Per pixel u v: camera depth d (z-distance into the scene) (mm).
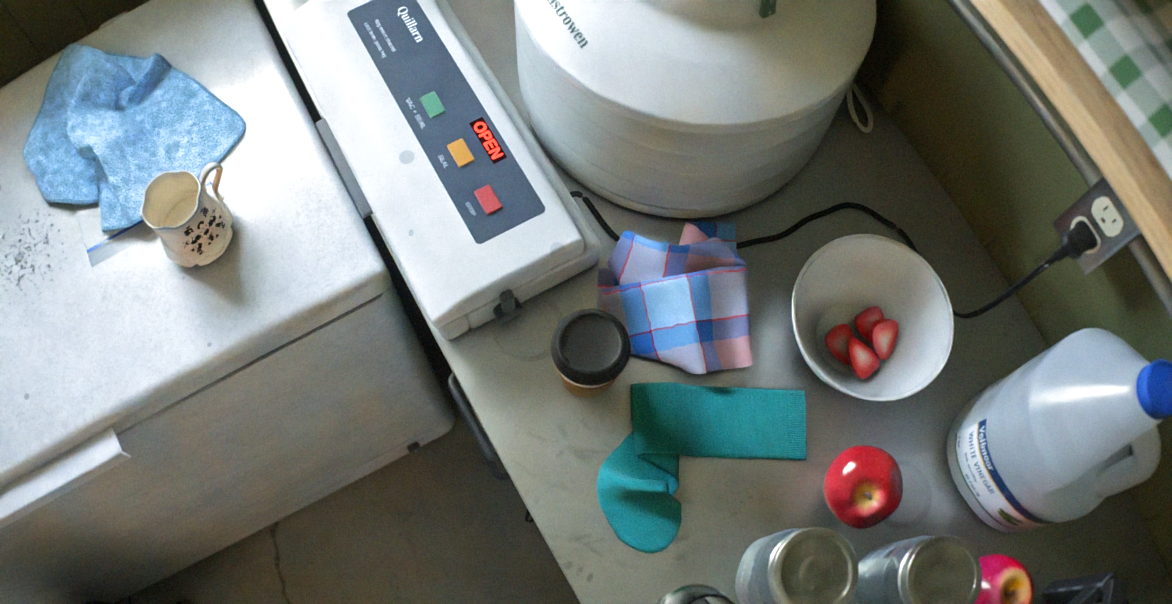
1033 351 832
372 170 813
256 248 927
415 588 1617
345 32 856
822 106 724
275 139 972
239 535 1567
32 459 850
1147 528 766
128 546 1284
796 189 892
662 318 821
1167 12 413
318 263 920
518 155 806
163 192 875
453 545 1645
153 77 990
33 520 990
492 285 766
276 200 946
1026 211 781
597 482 790
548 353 835
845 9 725
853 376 821
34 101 1000
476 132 814
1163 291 615
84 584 1342
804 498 787
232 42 1020
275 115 983
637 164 785
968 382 822
